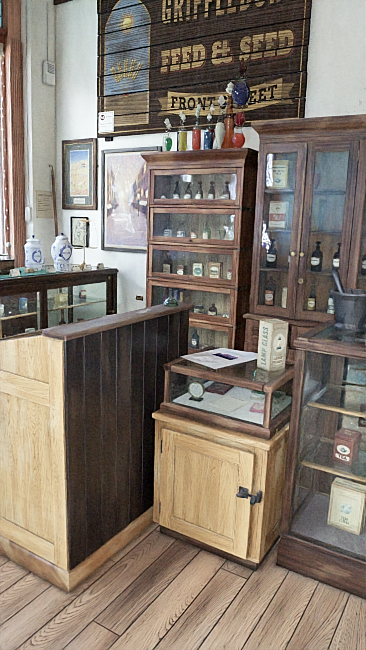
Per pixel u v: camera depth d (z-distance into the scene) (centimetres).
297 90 342.1
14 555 214.9
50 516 199.1
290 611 193.5
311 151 321.8
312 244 357.5
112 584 205.3
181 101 390.8
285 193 360.1
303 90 340.0
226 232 392.2
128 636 178.9
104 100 429.8
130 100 415.7
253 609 194.1
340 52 327.4
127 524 229.5
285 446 222.6
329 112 337.6
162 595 200.1
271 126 331.1
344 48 325.6
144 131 413.2
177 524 228.7
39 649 171.4
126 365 212.1
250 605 196.2
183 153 362.7
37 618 185.3
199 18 371.3
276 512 225.2
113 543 221.7
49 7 442.9
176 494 227.2
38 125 452.7
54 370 182.8
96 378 196.1
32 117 445.5
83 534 202.1
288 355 348.7
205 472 216.5
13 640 174.6
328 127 313.8
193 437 216.2
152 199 388.6
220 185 388.5
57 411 185.5
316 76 338.2
